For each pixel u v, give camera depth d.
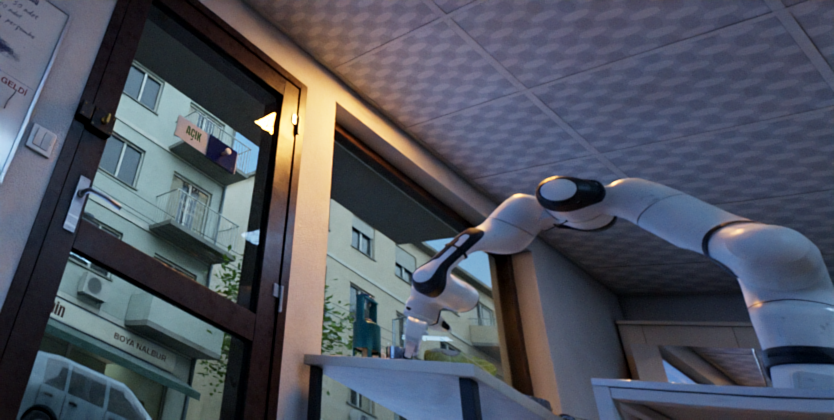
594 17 1.876
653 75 2.000
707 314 2.968
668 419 1.109
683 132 2.171
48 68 1.576
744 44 1.822
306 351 1.791
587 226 1.402
